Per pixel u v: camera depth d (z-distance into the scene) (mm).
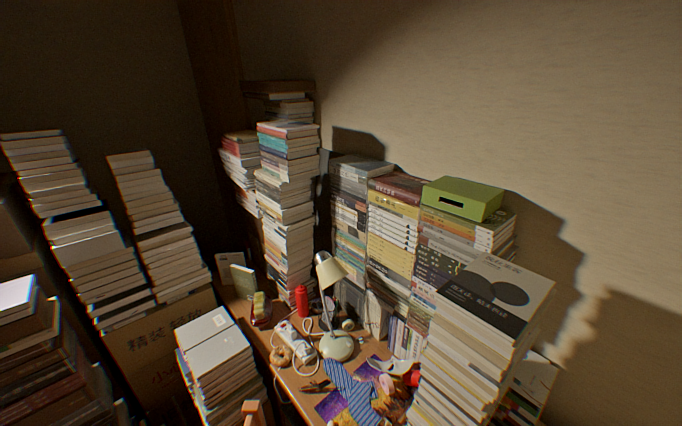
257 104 1700
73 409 976
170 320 1301
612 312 674
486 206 686
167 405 1444
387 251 990
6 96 1668
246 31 1531
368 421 932
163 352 1333
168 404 1446
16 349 836
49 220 1000
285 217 1111
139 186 1115
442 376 585
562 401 839
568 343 773
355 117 1115
